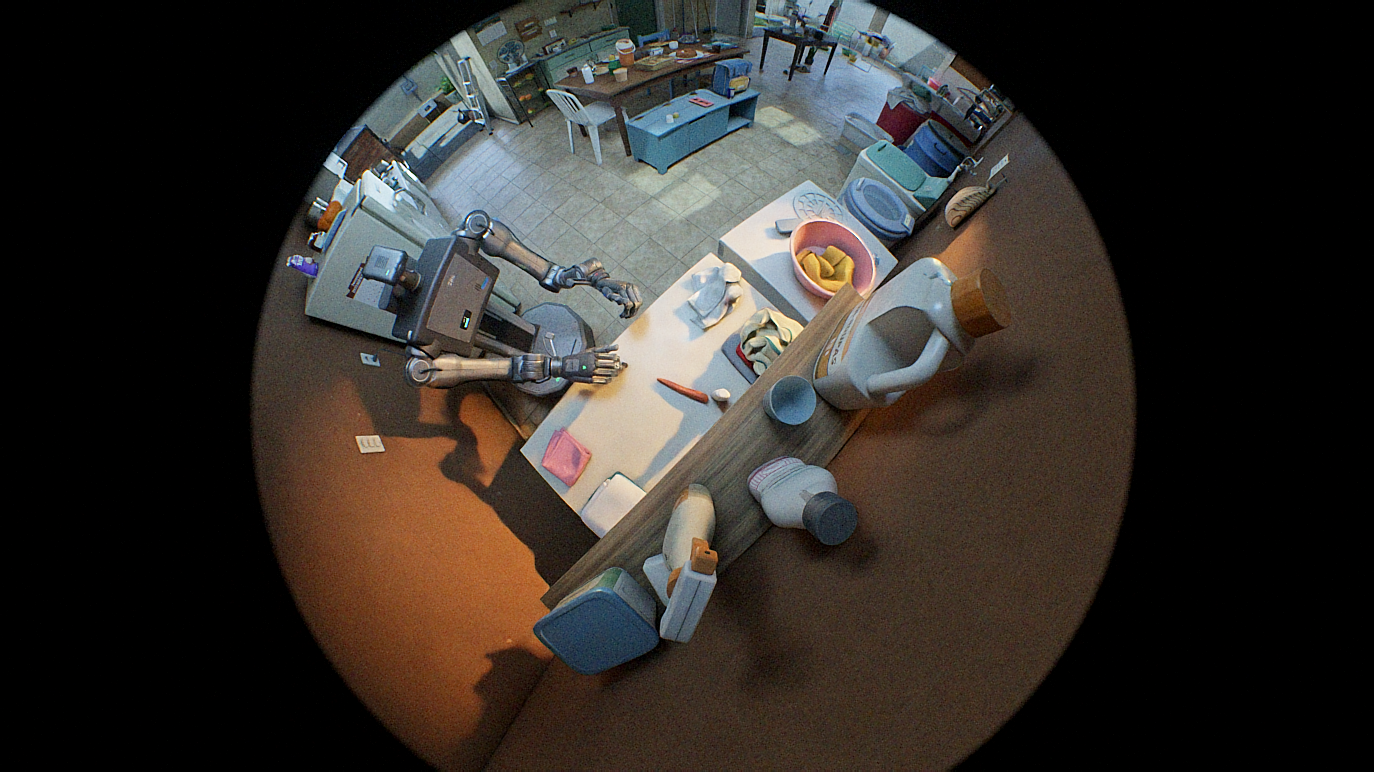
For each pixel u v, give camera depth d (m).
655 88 1.944
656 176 1.879
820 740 0.090
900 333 0.270
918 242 1.065
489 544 0.856
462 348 0.812
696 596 0.179
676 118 1.426
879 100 1.960
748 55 1.995
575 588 0.441
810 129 1.906
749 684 0.189
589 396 0.934
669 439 0.928
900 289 0.251
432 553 0.595
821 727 0.101
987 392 0.208
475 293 0.788
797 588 0.272
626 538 0.444
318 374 0.423
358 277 0.557
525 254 0.891
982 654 0.061
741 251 0.985
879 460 0.331
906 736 0.052
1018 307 0.199
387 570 0.396
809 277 0.904
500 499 1.117
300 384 0.313
